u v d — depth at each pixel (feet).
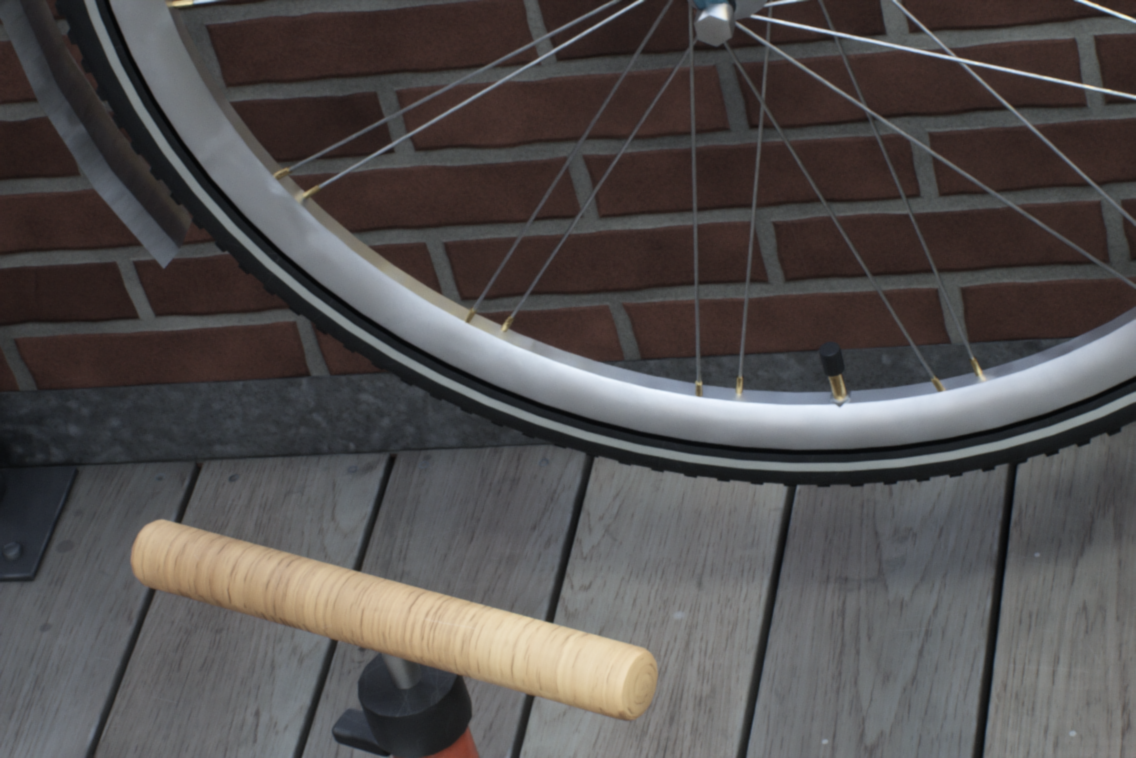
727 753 6.684
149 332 7.525
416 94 6.918
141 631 7.361
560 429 5.860
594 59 6.772
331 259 5.718
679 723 6.776
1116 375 5.569
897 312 7.081
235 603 4.560
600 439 5.860
